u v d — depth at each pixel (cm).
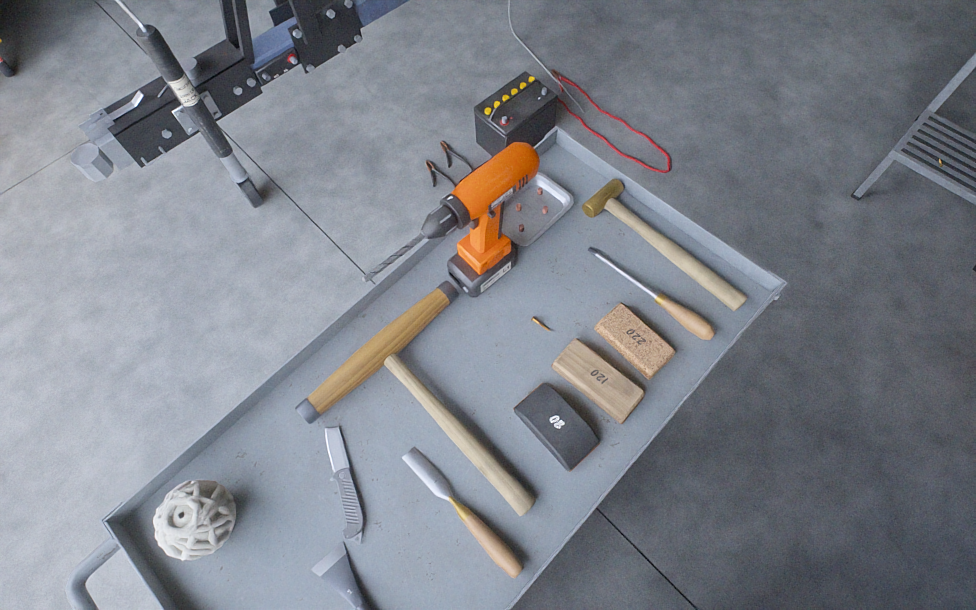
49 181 226.0
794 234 202.0
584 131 226.2
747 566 156.9
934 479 164.8
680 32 248.3
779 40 243.8
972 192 177.6
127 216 217.0
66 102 244.7
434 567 83.4
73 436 180.4
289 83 244.2
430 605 81.3
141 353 192.0
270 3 267.5
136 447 178.1
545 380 95.0
